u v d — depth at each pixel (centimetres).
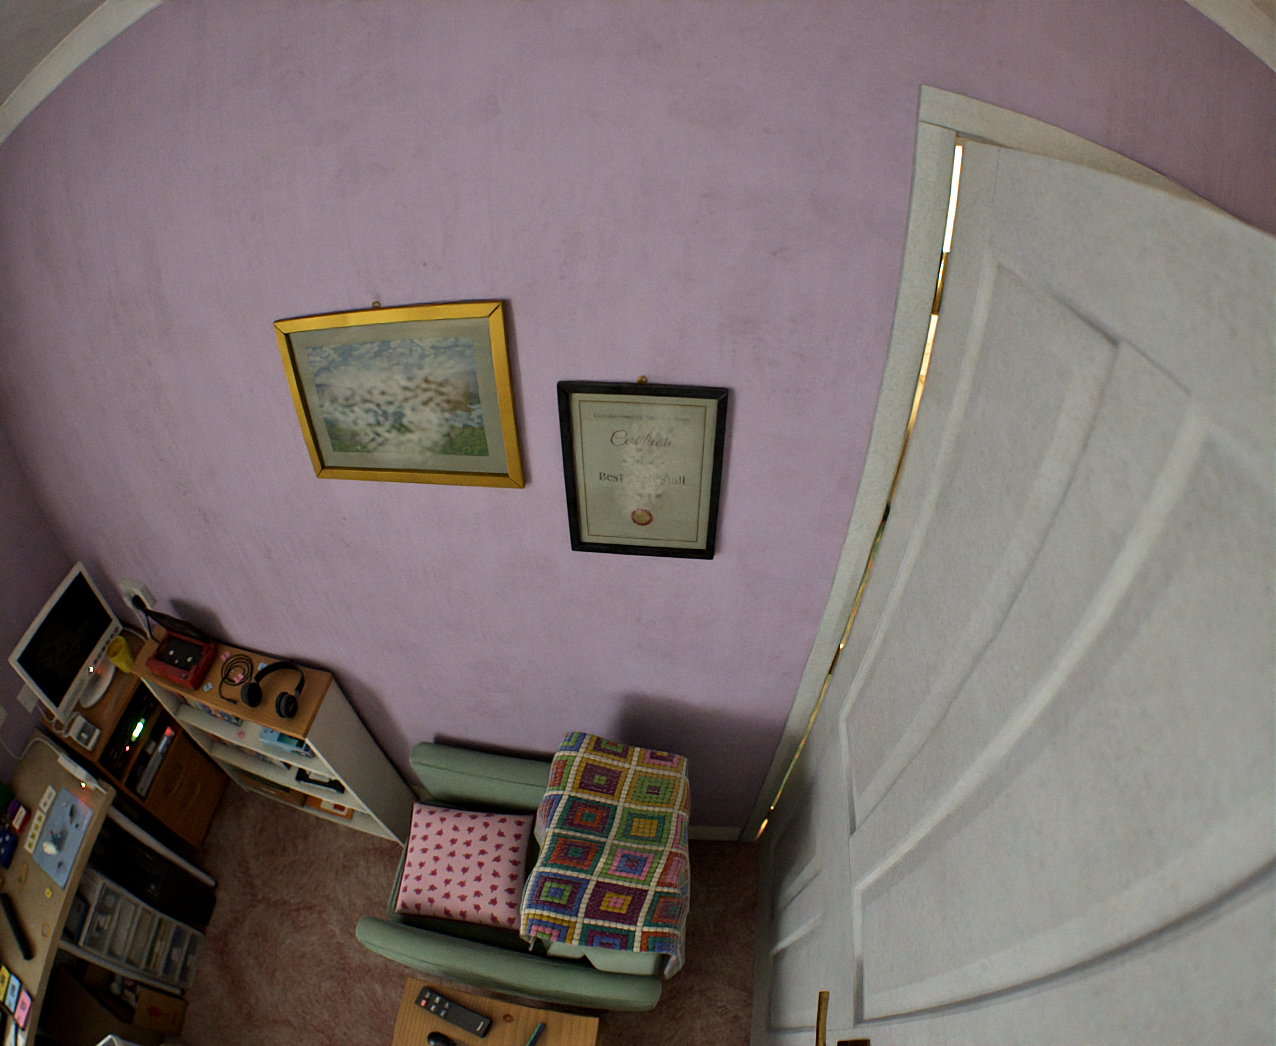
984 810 45.1
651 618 107.1
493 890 114.8
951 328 63.0
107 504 107.6
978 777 48.9
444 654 121.5
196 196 60.8
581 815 96.8
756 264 67.0
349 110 55.3
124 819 100.0
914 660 71.7
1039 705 40.7
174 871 112.8
